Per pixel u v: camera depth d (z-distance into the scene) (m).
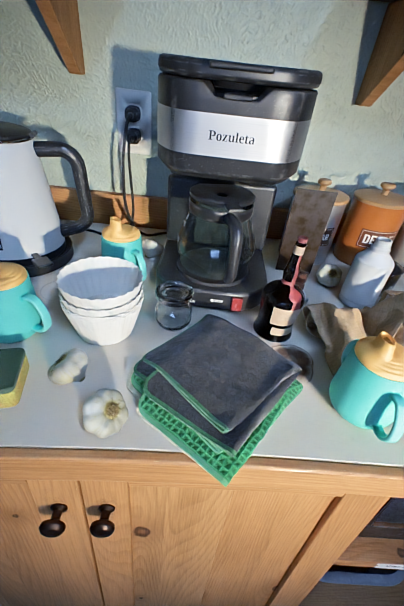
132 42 0.619
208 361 0.418
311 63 0.638
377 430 0.368
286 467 0.348
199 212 0.493
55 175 0.753
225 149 0.407
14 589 0.651
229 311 0.558
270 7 0.593
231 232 0.450
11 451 0.335
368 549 0.632
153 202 0.767
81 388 0.402
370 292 0.572
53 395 0.391
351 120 0.692
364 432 0.392
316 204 0.609
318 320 0.503
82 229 0.625
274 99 0.375
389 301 0.515
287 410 0.404
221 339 0.453
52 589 0.656
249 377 0.402
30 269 0.572
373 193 0.692
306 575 0.593
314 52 0.629
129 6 0.592
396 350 0.360
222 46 0.622
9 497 0.443
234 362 0.421
